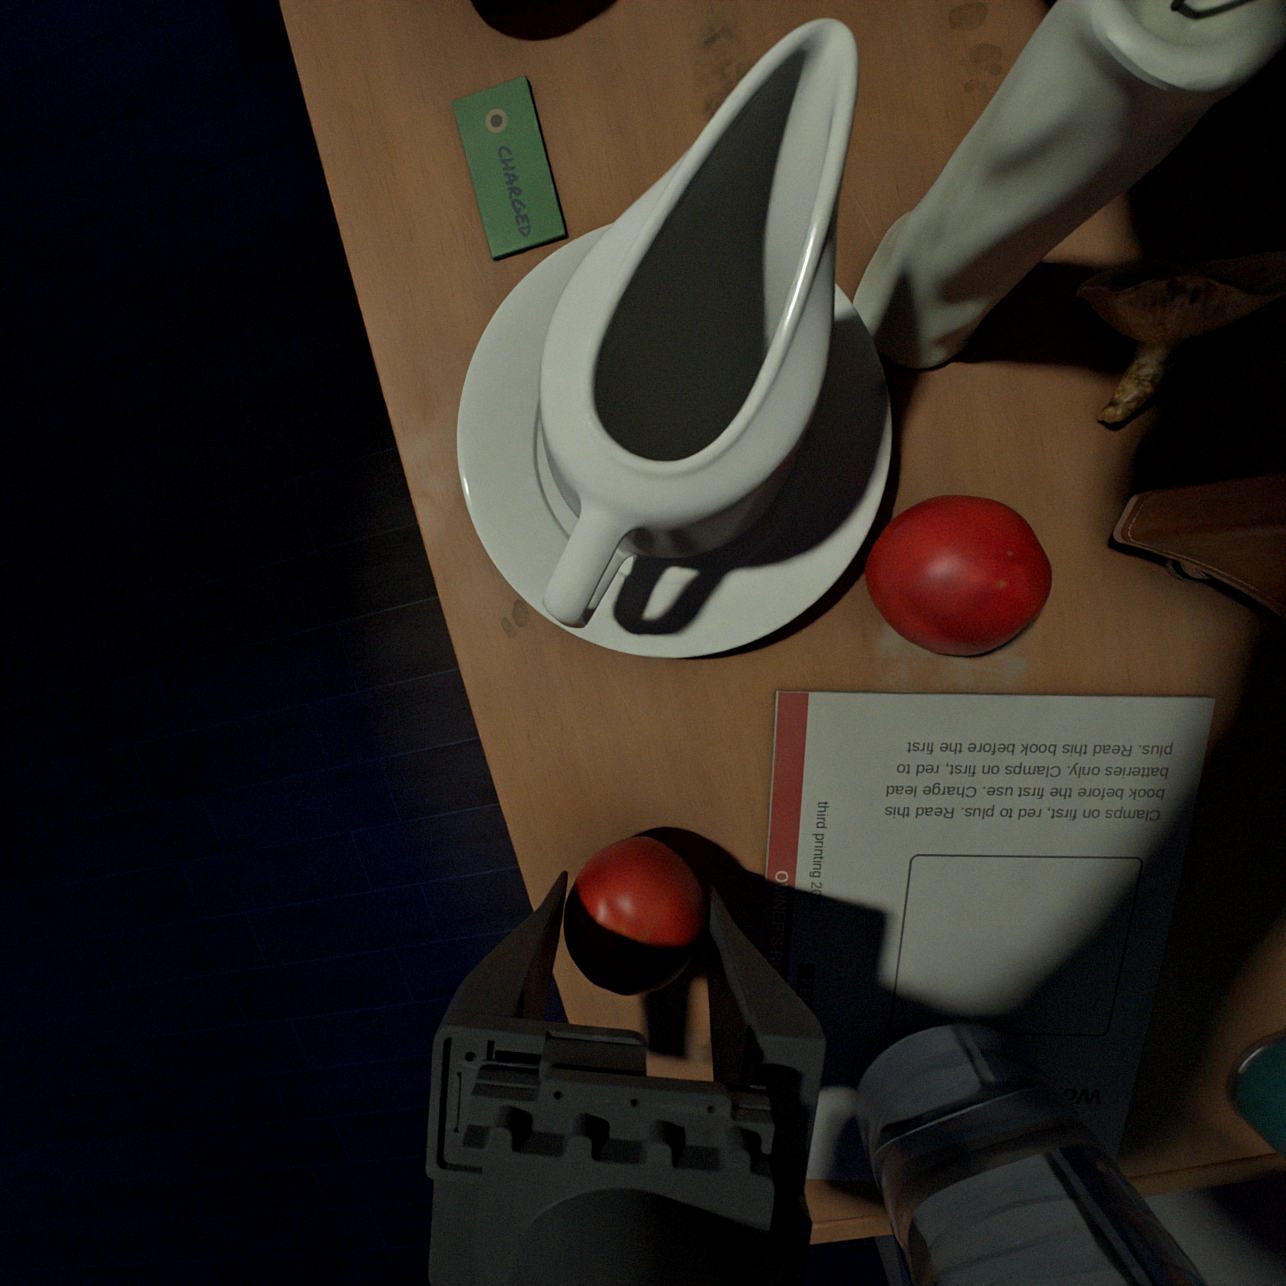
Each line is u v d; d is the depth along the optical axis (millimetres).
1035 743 212
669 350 178
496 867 1282
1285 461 193
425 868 1295
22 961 1431
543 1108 113
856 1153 248
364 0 188
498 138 191
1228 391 191
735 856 231
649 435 189
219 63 1041
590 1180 108
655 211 106
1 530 1231
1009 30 177
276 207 1080
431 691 1223
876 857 223
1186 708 206
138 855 1347
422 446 213
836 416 183
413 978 1349
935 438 200
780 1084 131
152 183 1086
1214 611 203
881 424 179
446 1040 126
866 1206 257
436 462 213
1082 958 225
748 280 140
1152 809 213
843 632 214
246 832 1314
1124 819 214
